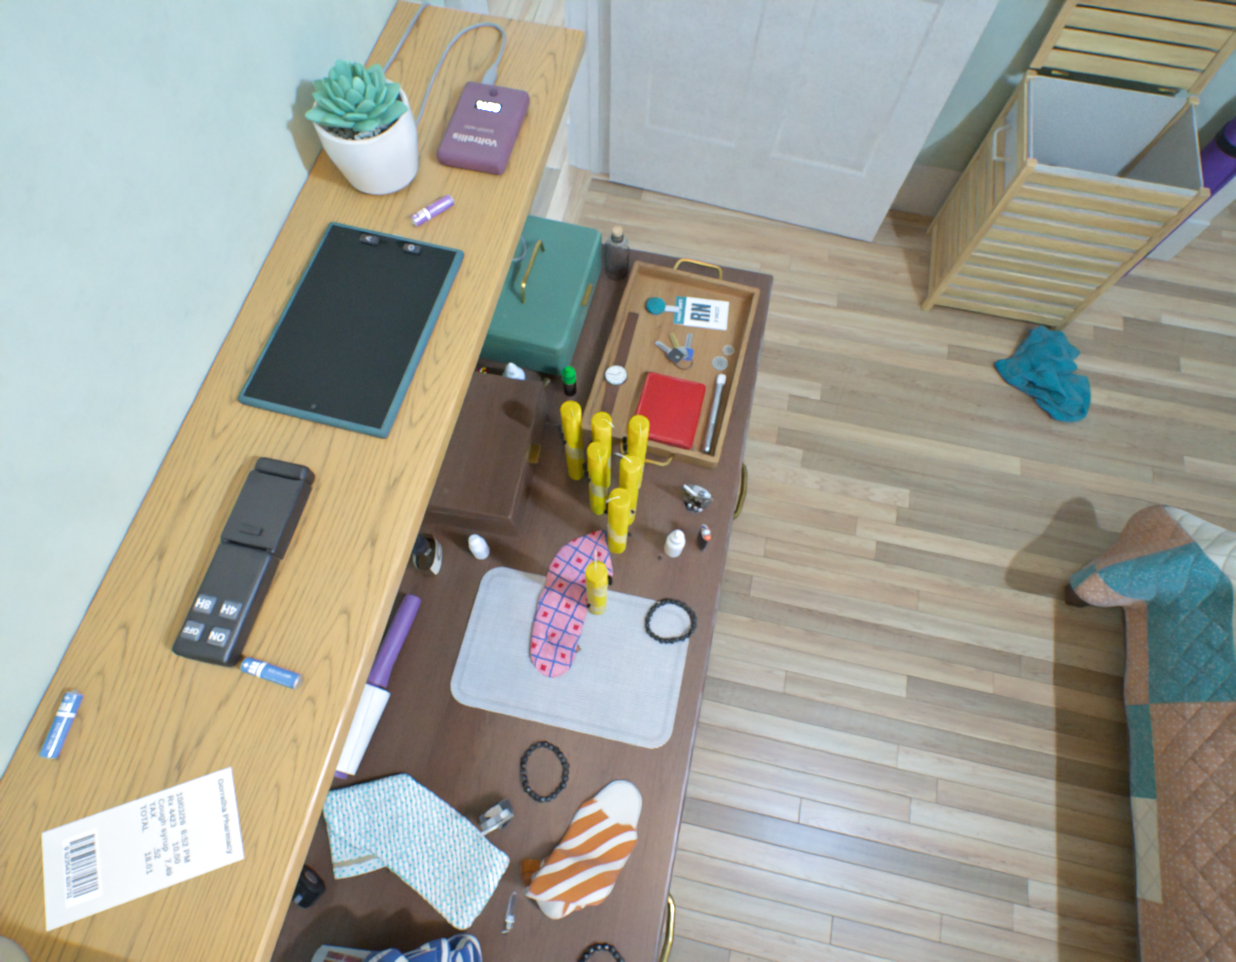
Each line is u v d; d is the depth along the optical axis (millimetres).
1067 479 1954
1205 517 1916
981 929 1547
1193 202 1614
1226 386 2072
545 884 775
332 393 552
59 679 478
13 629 443
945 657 1767
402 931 800
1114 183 1622
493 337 1011
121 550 512
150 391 514
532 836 838
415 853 823
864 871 1587
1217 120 1826
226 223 556
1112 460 1977
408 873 816
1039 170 1635
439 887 811
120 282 467
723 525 987
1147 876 1363
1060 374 2002
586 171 2353
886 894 1570
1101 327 2144
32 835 442
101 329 460
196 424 551
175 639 489
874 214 2136
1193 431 2015
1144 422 2024
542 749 874
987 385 2063
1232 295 2195
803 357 2091
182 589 502
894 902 1565
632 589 951
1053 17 1687
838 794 1646
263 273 605
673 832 841
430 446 546
